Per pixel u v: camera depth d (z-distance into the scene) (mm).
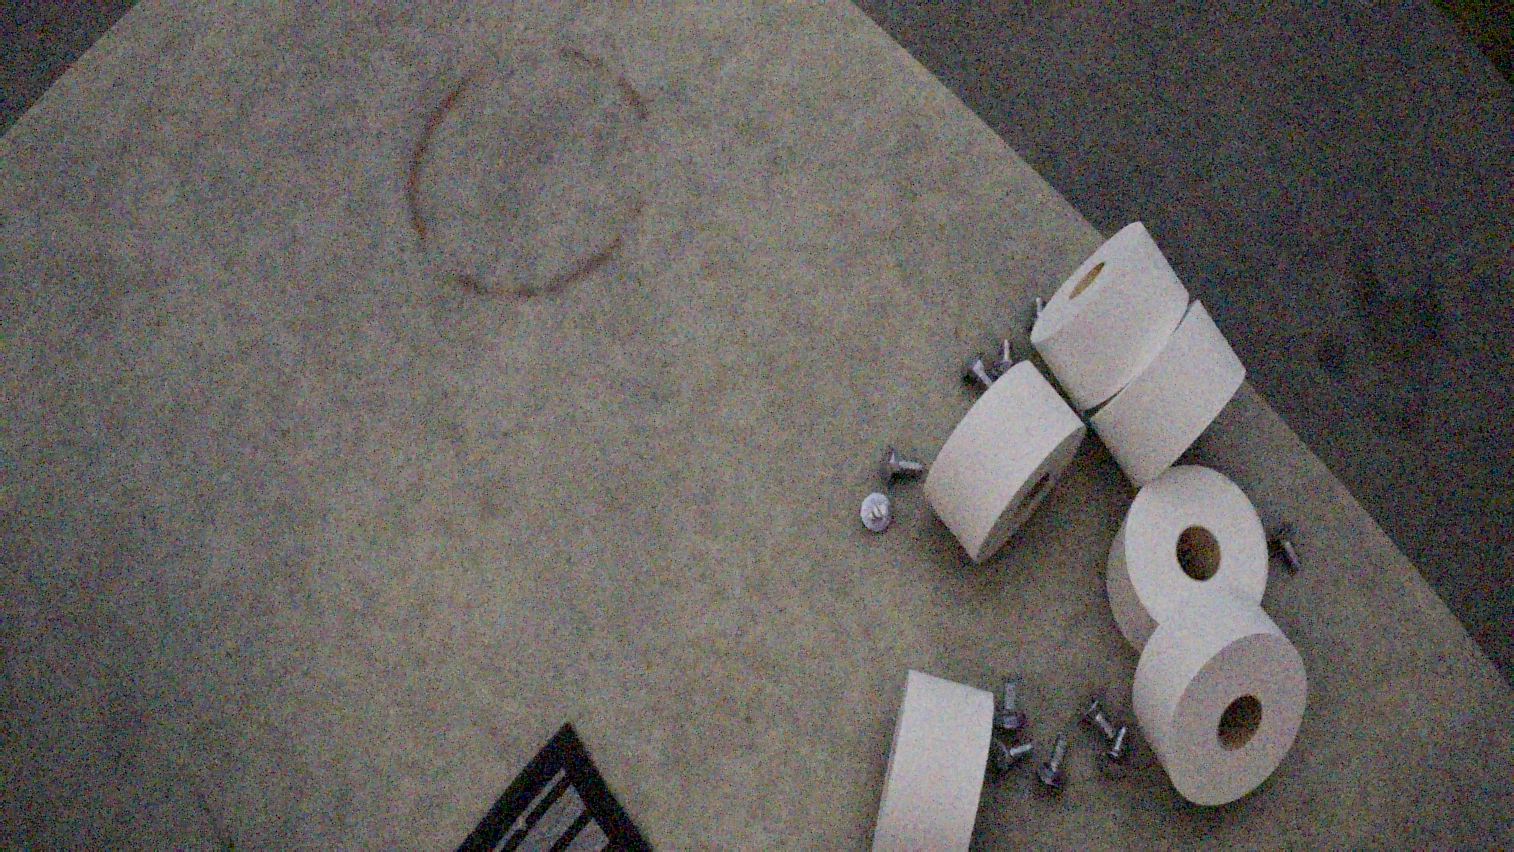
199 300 1200
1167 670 884
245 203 1250
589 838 953
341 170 1260
